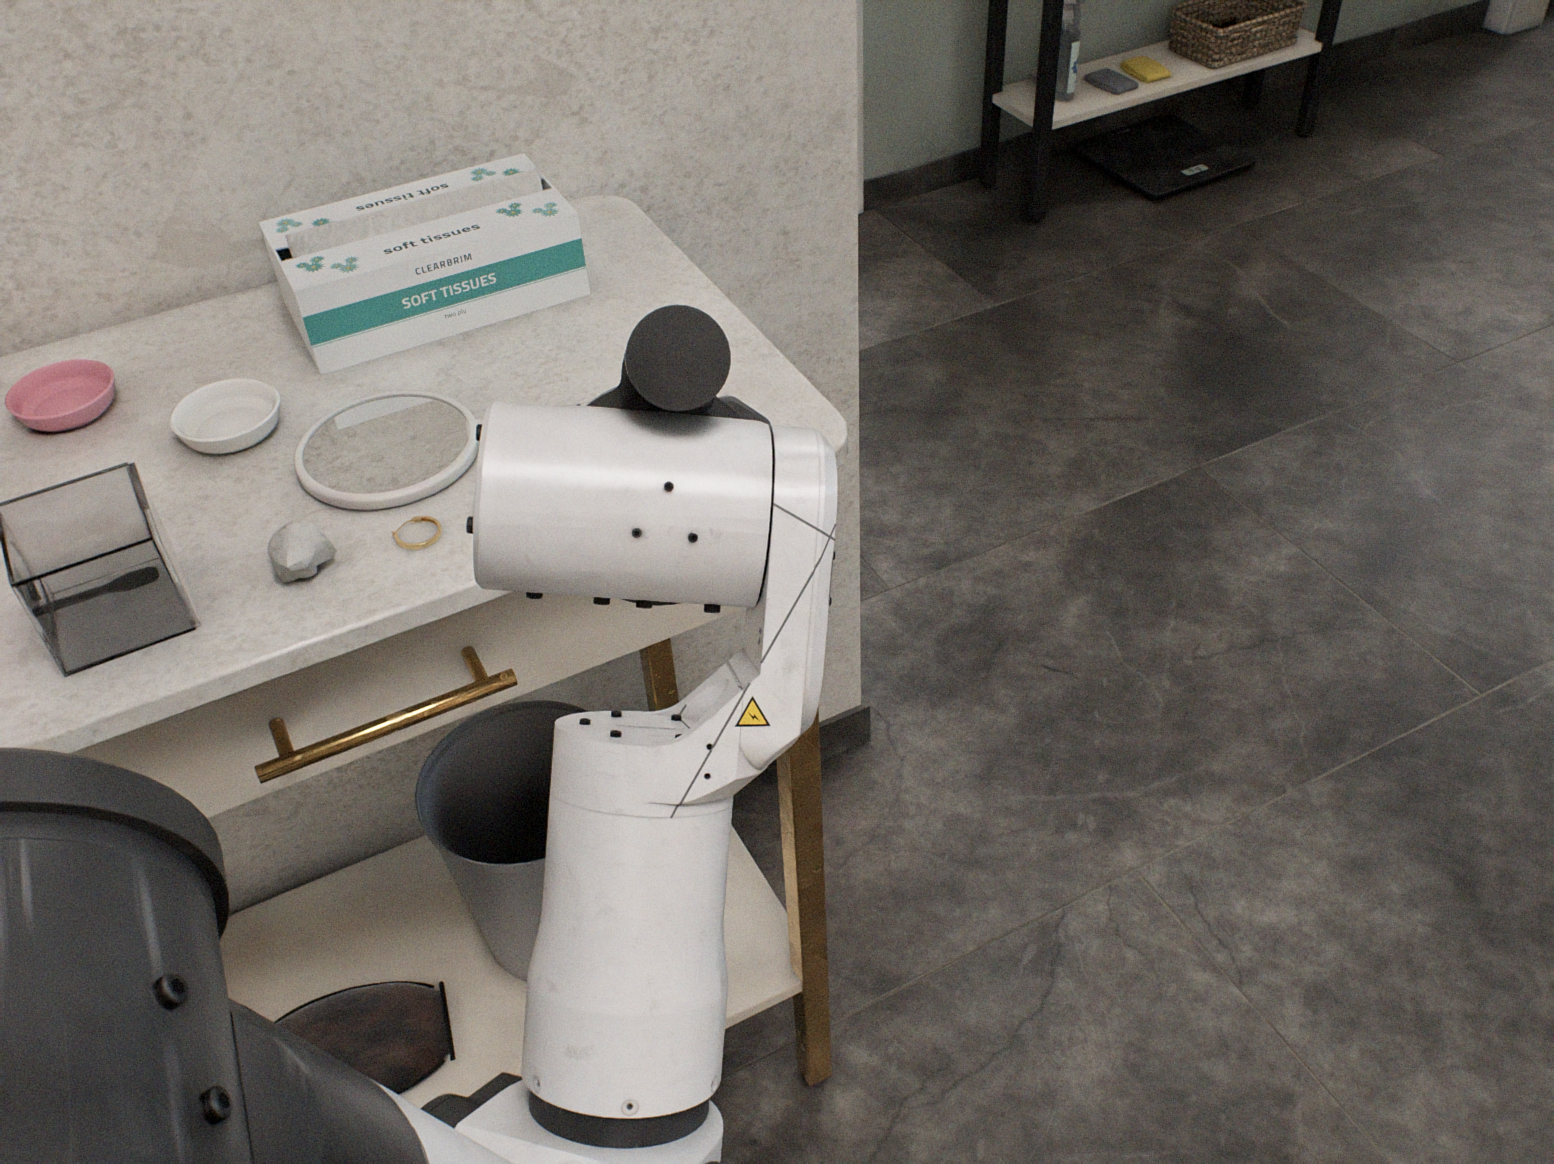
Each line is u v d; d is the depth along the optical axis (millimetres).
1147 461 2353
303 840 1548
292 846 1545
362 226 1031
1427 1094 1517
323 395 1011
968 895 1732
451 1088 1339
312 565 853
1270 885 1723
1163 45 3084
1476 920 1673
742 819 1835
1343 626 2045
